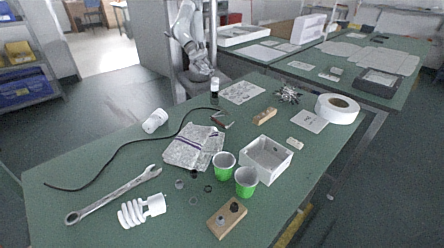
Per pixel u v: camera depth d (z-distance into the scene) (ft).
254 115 2.595
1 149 5.527
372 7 10.945
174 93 4.934
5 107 6.594
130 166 1.880
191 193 1.657
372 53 4.845
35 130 6.233
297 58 4.444
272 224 1.454
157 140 2.182
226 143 2.158
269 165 1.901
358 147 3.479
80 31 16.941
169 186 1.709
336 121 2.450
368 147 5.787
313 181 1.766
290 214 1.517
